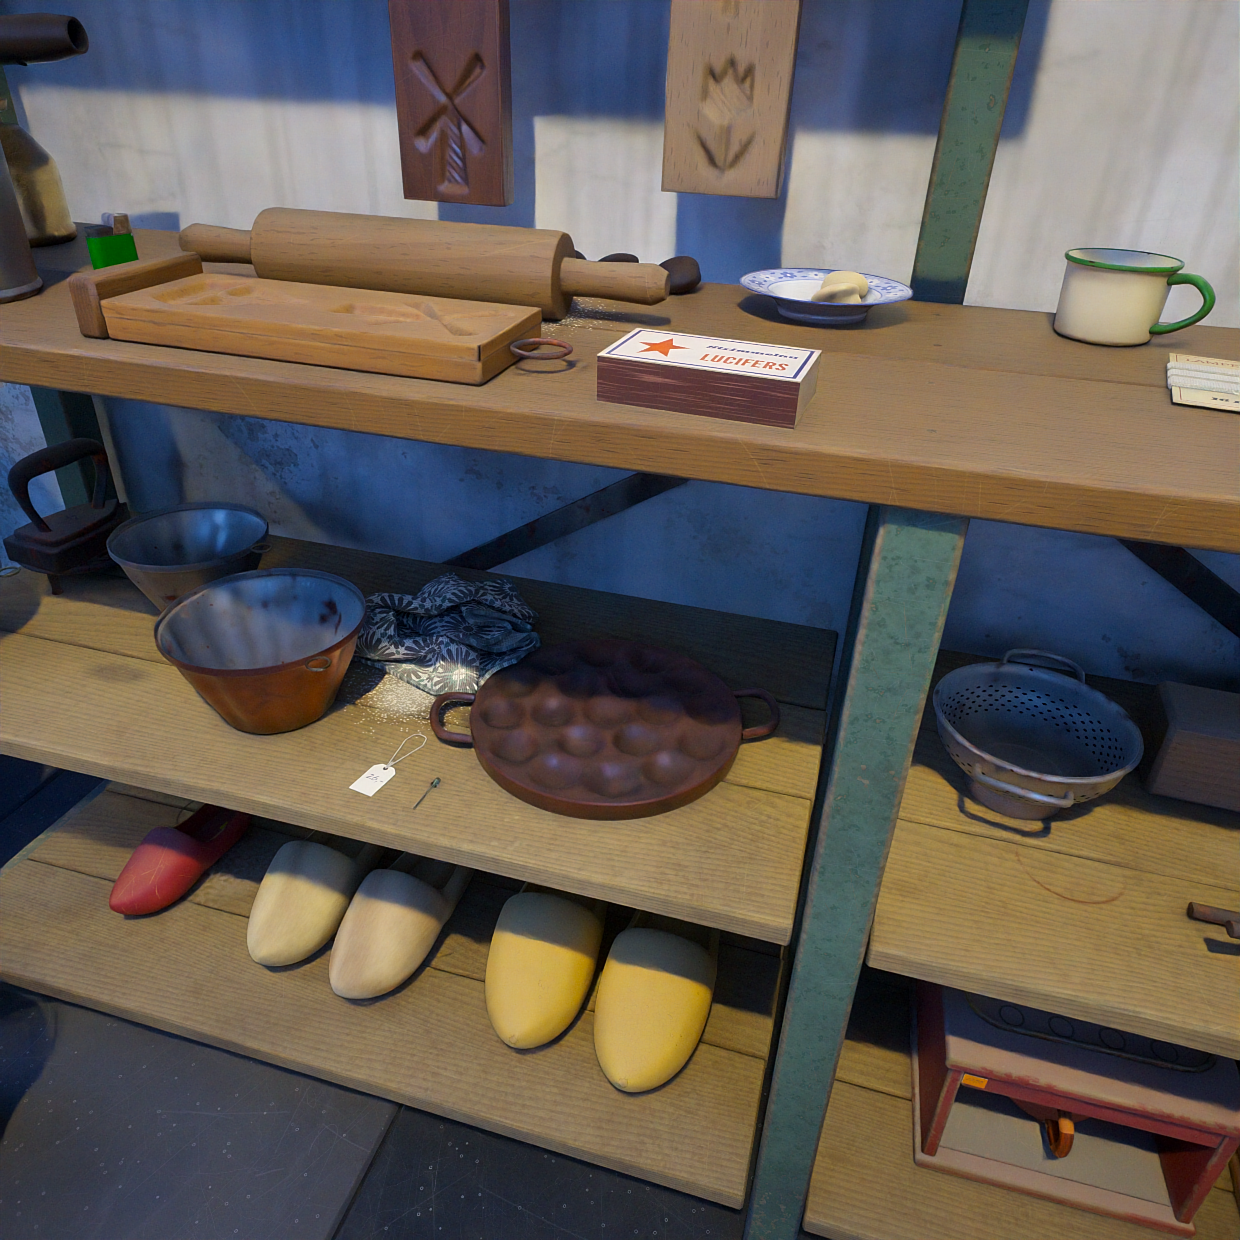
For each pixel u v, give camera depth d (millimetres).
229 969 1001
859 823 584
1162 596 905
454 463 1051
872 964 642
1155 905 675
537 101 846
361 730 816
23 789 1419
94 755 776
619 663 889
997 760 692
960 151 715
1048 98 742
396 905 969
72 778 1442
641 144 839
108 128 973
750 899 666
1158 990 612
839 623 1014
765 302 746
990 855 712
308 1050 923
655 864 691
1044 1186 824
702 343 529
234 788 747
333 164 926
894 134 782
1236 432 504
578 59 820
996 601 953
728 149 695
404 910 968
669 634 971
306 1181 943
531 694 840
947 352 630
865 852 594
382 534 1127
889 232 818
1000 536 920
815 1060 702
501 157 742
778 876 685
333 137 913
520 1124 866
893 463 459
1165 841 732
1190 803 772
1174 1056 778
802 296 736
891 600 505
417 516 1100
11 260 651
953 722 793
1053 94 740
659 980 892
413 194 776
